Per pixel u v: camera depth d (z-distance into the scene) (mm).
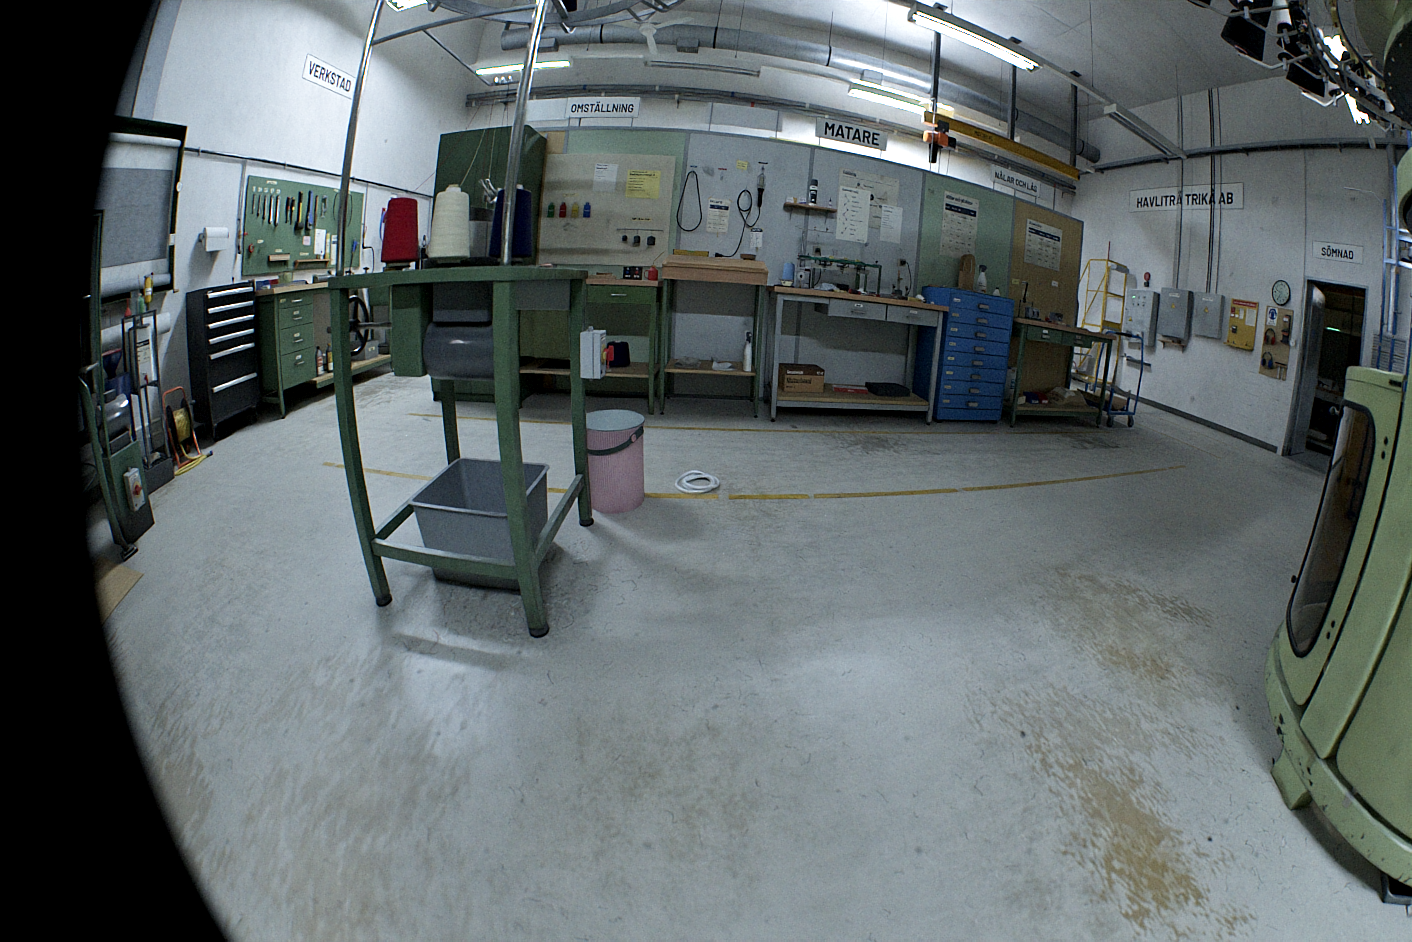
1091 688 1087
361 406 2125
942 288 3816
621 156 3157
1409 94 427
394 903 207
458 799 484
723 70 4887
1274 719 704
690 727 893
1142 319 6379
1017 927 492
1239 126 4332
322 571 747
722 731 904
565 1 1522
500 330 859
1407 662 311
